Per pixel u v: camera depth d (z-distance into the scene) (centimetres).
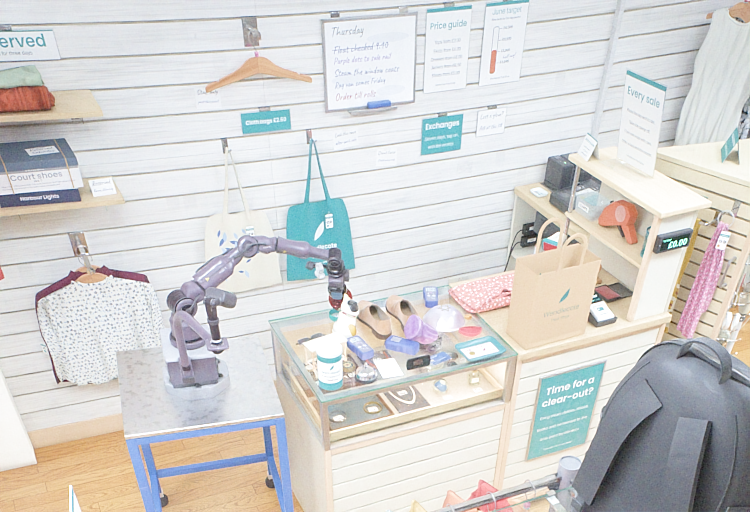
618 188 302.5
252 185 353.9
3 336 351.0
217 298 226.7
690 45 408.3
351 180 372.0
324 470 297.7
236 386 296.1
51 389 375.6
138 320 354.7
